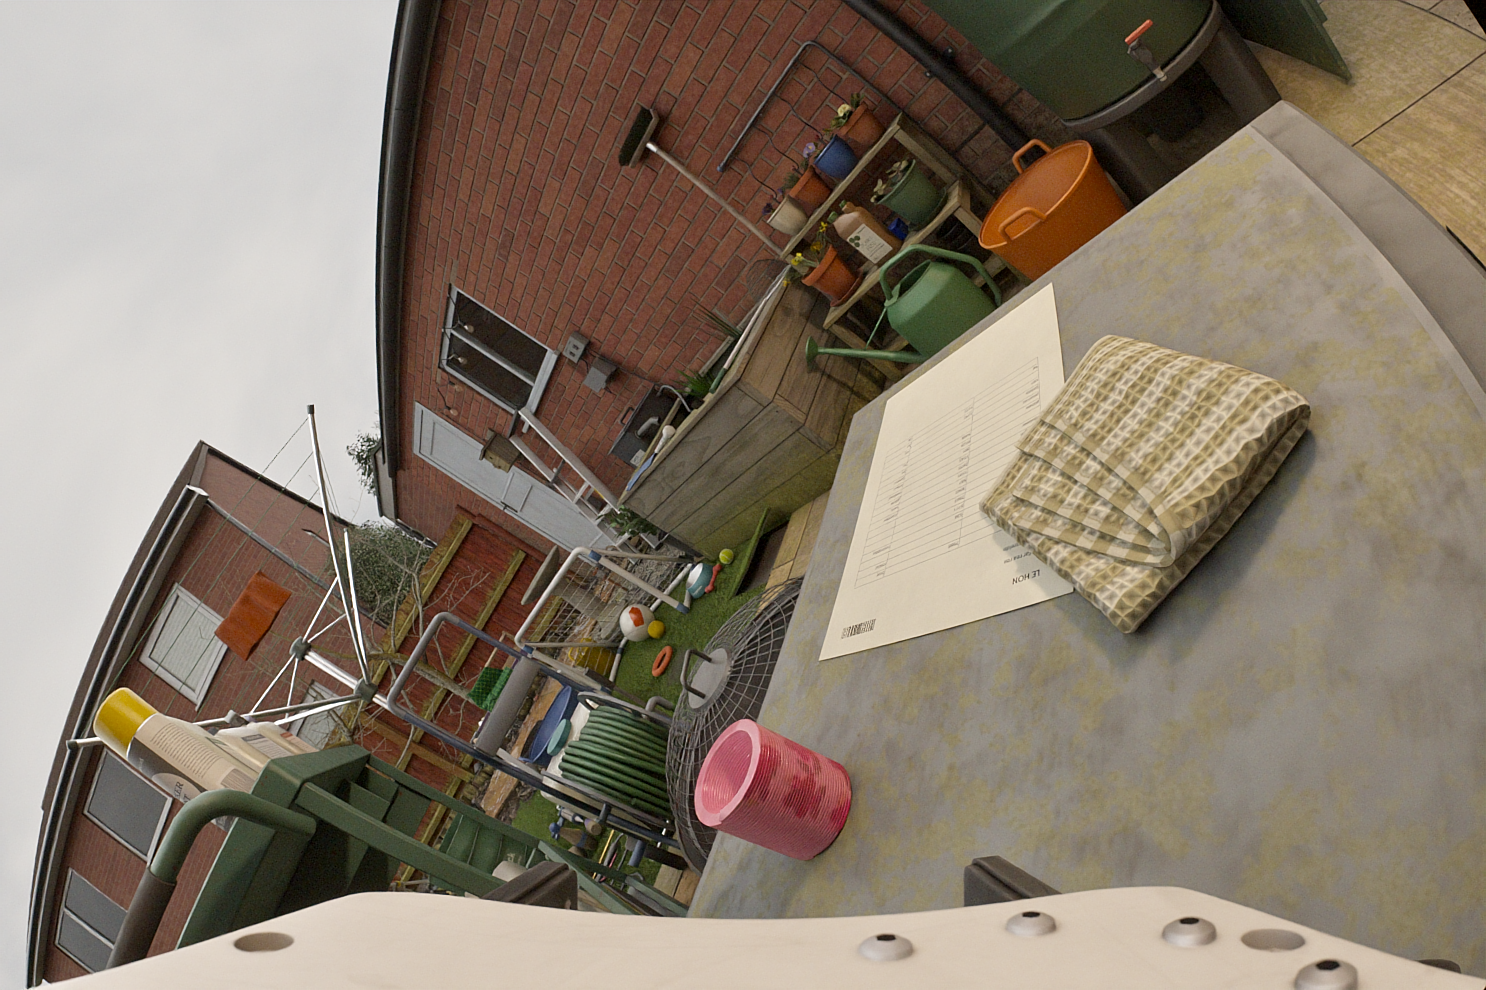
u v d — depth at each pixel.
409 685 5.130
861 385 2.076
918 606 0.353
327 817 0.449
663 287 2.541
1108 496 0.239
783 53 1.561
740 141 1.843
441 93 1.993
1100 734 0.198
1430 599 0.103
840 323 1.959
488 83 1.913
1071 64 0.918
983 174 1.660
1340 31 0.667
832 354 1.880
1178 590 0.200
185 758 0.413
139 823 4.626
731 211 2.020
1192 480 0.190
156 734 0.404
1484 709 0.073
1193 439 0.204
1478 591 0.087
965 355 0.481
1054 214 1.115
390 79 1.936
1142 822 0.161
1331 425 0.161
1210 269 0.258
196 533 5.354
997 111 1.413
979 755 0.247
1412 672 0.100
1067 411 0.292
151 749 0.393
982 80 1.418
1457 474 0.104
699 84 1.732
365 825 0.466
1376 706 0.107
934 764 0.268
